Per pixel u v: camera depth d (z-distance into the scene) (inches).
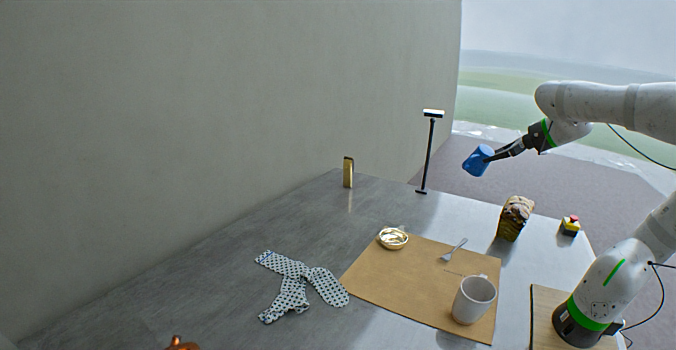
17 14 9.73
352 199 43.85
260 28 35.07
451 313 20.80
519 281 23.57
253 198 43.27
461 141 217.48
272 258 28.83
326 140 58.21
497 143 216.34
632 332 32.31
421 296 23.26
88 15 15.74
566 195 112.00
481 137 236.01
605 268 12.71
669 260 48.73
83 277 20.42
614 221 82.30
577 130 19.37
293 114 46.85
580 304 14.34
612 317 11.62
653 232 11.93
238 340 18.36
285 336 19.22
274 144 44.63
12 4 8.96
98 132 20.59
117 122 22.21
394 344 18.37
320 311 22.06
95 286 21.74
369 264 28.25
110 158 22.35
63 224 18.34
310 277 24.98
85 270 20.68
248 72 35.87
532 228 33.21
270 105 41.49
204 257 28.52
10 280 12.57
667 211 10.90
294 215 38.77
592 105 14.34
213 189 35.80
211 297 22.72
